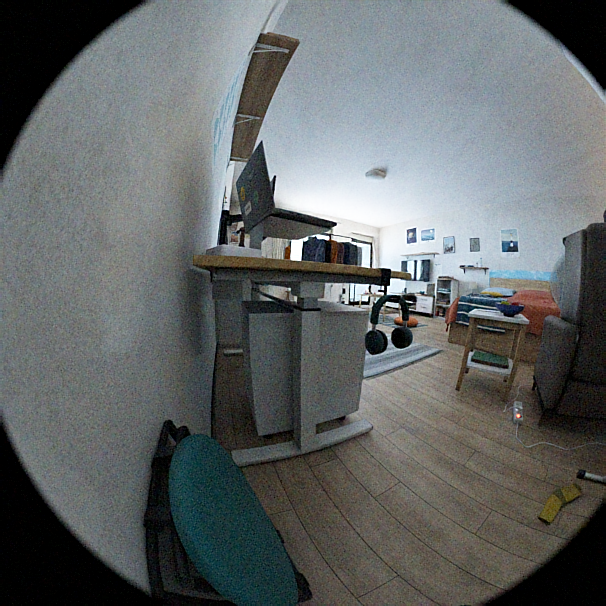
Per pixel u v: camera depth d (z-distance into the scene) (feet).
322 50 2.401
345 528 1.000
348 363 2.715
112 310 0.405
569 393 1.228
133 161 0.368
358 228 19.246
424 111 4.292
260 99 2.535
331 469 1.853
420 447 2.115
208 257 1.285
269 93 2.400
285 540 0.823
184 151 0.872
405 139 6.157
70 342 0.185
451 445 2.008
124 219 0.429
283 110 4.972
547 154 3.123
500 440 1.745
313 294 1.904
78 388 0.179
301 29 1.633
